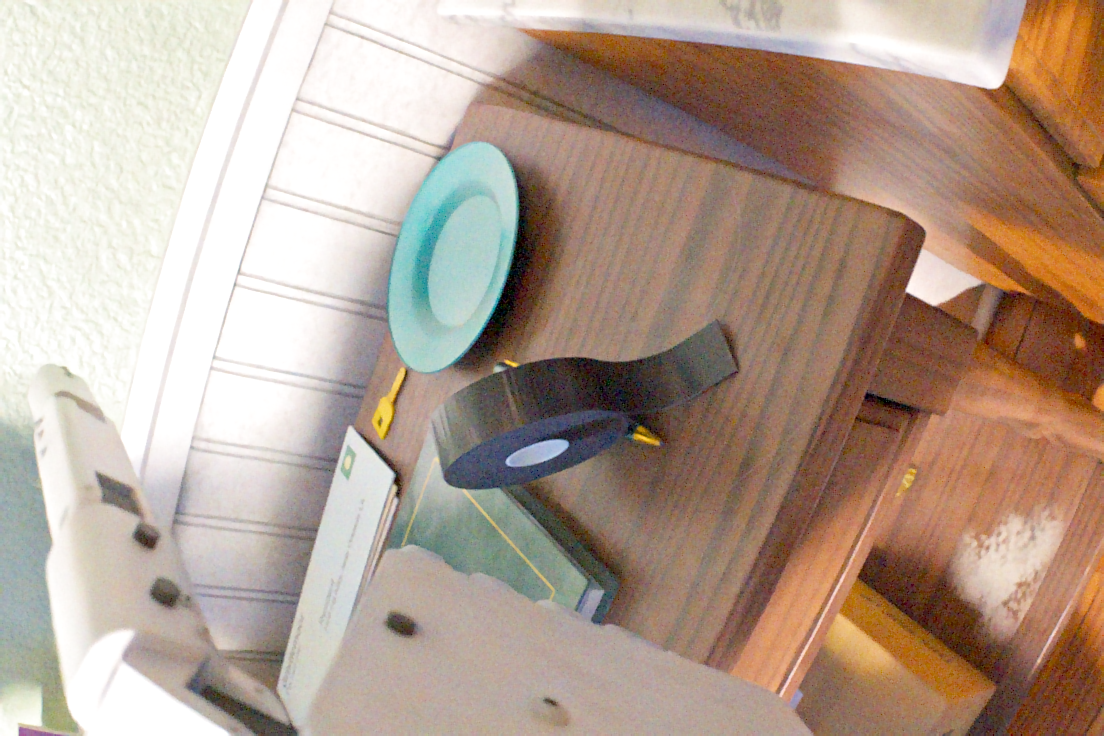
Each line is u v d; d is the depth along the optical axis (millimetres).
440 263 579
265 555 677
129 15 483
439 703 94
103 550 99
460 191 567
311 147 585
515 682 111
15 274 501
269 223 589
